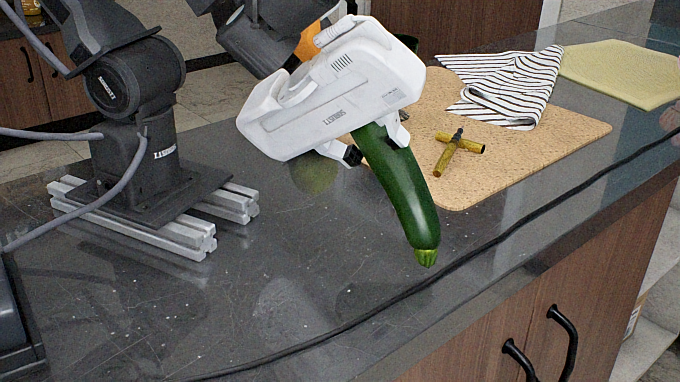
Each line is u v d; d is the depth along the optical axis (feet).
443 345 1.956
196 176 2.226
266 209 2.293
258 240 2.116
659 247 4.233
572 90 3.497
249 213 2.196
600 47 4.236
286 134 1.978
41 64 8.078
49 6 1.909
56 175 2.475
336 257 2.042
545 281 2.342
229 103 10.086
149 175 2.058
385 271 1.983
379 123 1.837
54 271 1.937
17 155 8.279
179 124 9.304
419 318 1.792
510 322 2.266
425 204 1.914
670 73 3.789
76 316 1.760
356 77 1.696
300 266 1.994
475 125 2.993
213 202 2.237
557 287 2.458
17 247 1.963
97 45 1.861
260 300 1.843
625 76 3.716
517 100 3.256
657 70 3.834
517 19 7.511
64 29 1.913
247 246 2.083
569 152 2.773
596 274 2.733
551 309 2.485
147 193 2.072
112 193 1.934
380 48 1.621
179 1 10.696
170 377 1.573
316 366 1.619
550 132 2.944
